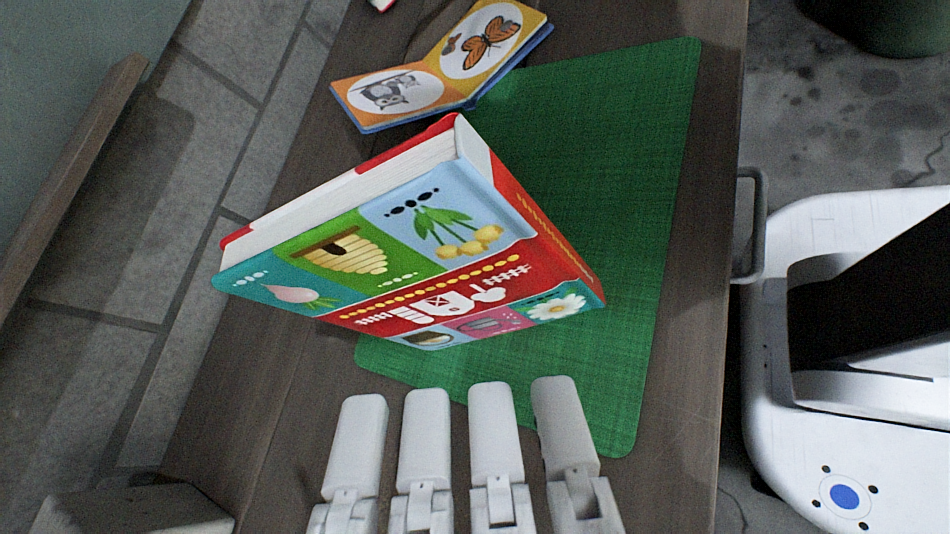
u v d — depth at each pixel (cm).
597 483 10.1
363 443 11.3
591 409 28.6
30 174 42.4
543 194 37.2
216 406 51.2
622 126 35.5
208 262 58.7
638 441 26.7
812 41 113.4
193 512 41.3
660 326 28.5
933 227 33.5
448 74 48.2
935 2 87.0
